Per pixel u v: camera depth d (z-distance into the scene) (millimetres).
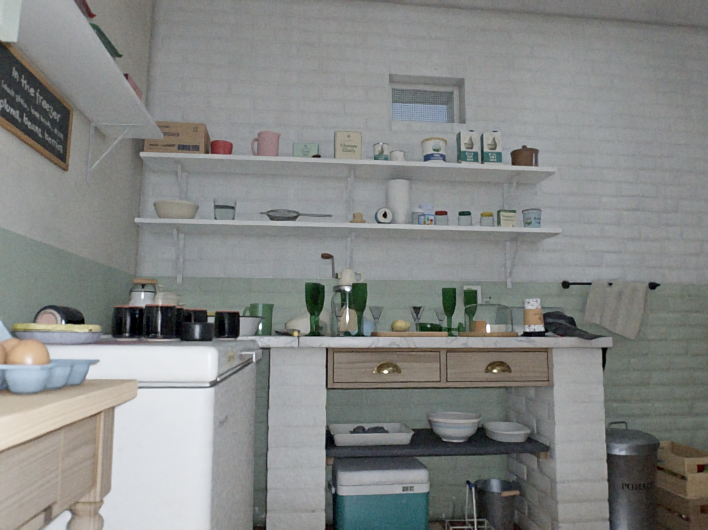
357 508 2050
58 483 620
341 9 2771
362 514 2050
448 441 2208
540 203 2748
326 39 2740
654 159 2850
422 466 2155
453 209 2698
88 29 1321
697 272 2793
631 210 2800
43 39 1358
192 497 861
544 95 2830
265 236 2578
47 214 1594
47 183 1589
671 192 2836
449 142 2738
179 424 874
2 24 691
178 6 2681
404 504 2076
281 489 1950
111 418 778
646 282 2673
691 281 2783
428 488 2104
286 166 2485
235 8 2711
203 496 869
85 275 1891
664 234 2800
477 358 2077
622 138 2845
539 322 2137
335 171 2560
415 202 2679
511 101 2804
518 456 2425
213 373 893
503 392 2605
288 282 2562
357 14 2777
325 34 2743
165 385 891
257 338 1954
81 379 715
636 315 2627
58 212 1668
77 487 675
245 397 1456
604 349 2171
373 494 2064
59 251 1679
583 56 2884
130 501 851
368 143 2695
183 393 881
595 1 2770
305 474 1964
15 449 522
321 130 2675
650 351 2711
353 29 2763
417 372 2045
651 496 2277
